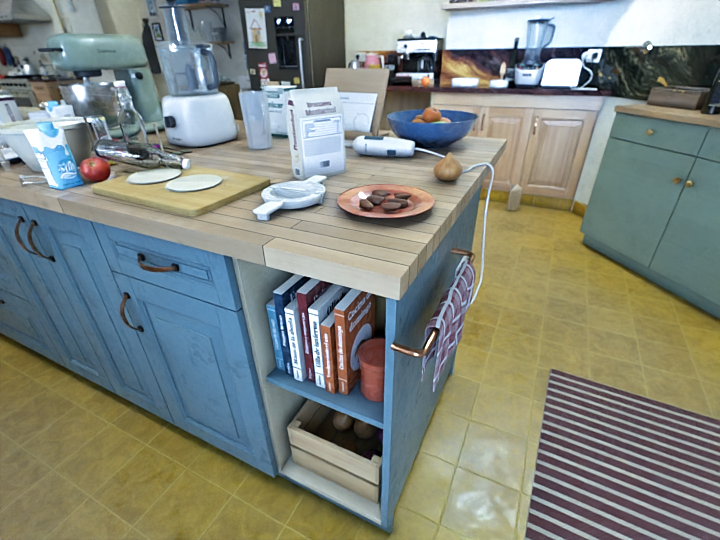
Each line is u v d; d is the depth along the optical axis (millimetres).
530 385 1531
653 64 2314
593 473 1206
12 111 1326
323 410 1233
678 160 1902
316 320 797
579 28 2752
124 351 1175
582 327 1839
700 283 1887
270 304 856
